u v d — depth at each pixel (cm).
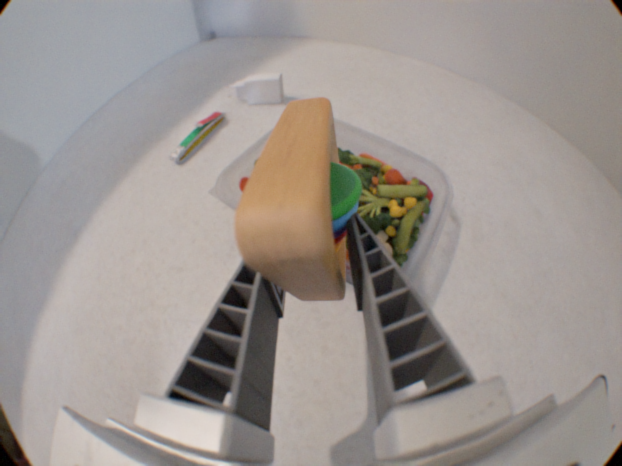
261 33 61.0
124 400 13.9
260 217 5.4
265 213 5.4
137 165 29.6
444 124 33.2
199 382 5.5
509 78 39.0
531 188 26.7
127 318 18.4
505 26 28.3
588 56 14.6
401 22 43.2
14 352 11.5
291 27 56.3
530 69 32.7
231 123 33.0
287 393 15.9
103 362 15.6
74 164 32.3
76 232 23.7
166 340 17.7
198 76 45.0
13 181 24.3
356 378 16.4
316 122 8.4
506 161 29.4
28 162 28.1
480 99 40.4
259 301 7.2
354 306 19.5
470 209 24.5
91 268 21.0
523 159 30.2
